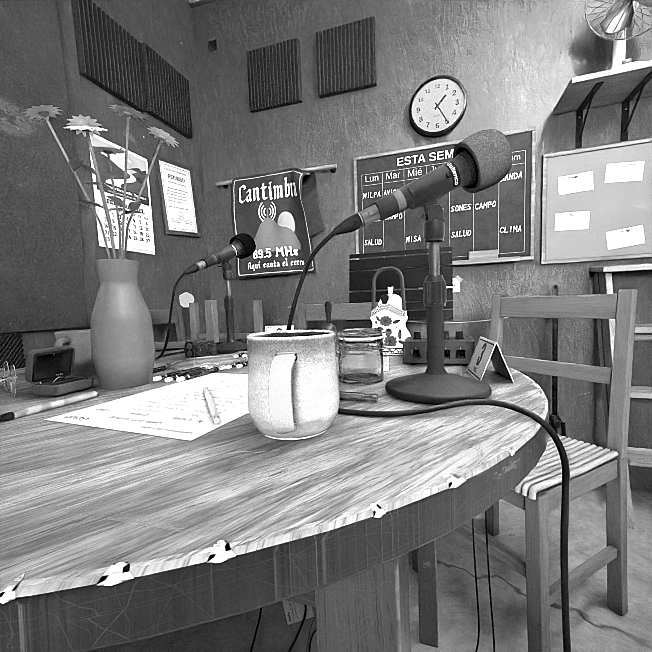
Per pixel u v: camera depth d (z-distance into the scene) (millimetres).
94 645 172
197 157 2139
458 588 1114
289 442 323
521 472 304
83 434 367
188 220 2033
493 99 1697
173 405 459
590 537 1334
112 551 188
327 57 1878
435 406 380
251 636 981
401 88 1812
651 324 1483
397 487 239
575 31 1589
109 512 224
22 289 1229
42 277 1288
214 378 622
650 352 1593
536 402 420
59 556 187
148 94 1762
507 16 1658
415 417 380
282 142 2019
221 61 2092
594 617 1012
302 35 1941
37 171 1282
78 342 669
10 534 207
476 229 1745
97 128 506
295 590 195
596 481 938
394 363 712
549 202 1648
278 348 313
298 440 327
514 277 1725
